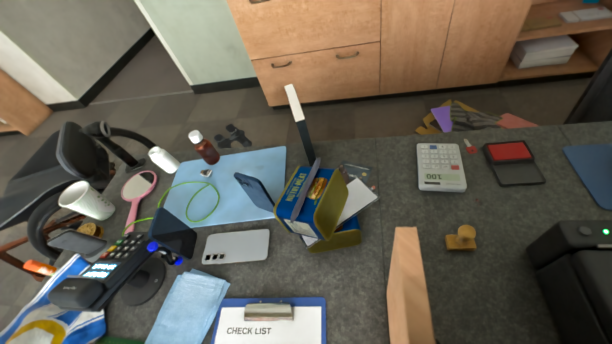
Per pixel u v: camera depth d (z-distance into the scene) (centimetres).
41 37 248.7
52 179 130.6
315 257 56.3
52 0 259.0
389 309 41.9
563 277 38.9
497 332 42.6
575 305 36.9
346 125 186.1
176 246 57.3
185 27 203.6
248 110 221.2
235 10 149.3
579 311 36.2
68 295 44.5
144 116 249.1
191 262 61.5
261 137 196.5
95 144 137.0
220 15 193.8
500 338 42.1
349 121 188.0
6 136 280.7
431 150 65.5
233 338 49.4
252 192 59.3
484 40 149.9
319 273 54.0
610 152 57.2
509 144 62.3
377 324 46.6
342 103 202.0
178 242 58.2
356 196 51.0
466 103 175.9
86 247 63.4
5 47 233.3
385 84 179.0
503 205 55.1
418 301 21.7
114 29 322.9
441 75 169.8
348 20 148.0
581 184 54.5
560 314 39.9
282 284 54.2
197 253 62.7
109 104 278.6
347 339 46.1
